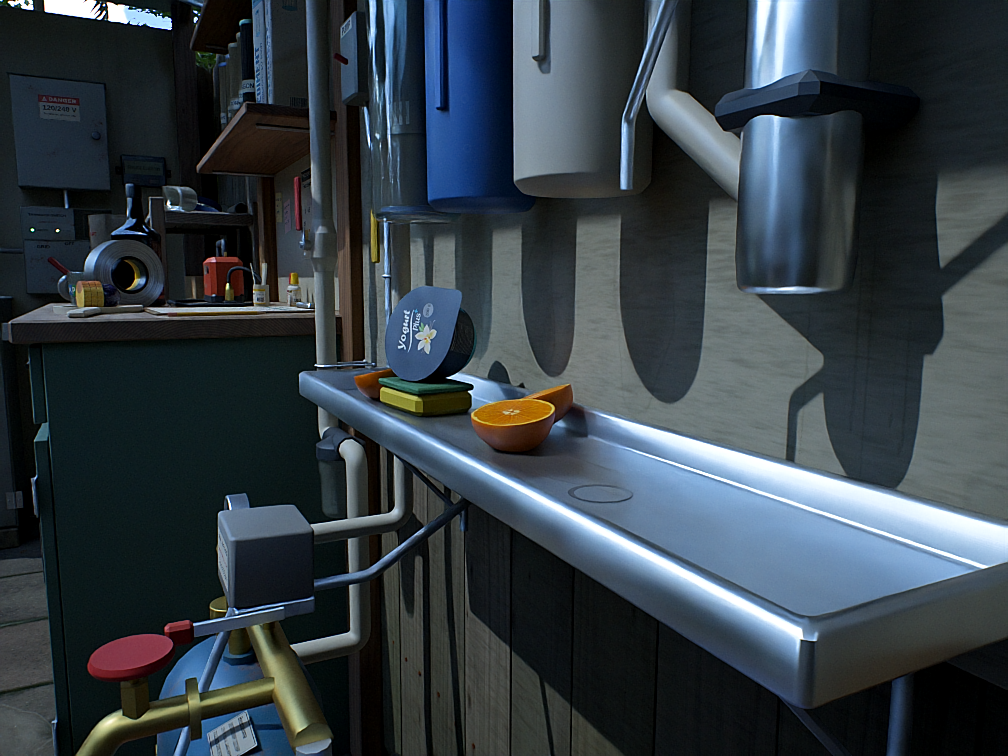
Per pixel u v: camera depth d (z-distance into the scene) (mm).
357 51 1128
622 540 349
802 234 390
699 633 303
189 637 639
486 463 485
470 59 673
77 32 2859
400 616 1334
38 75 2728
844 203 390
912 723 435
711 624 297
